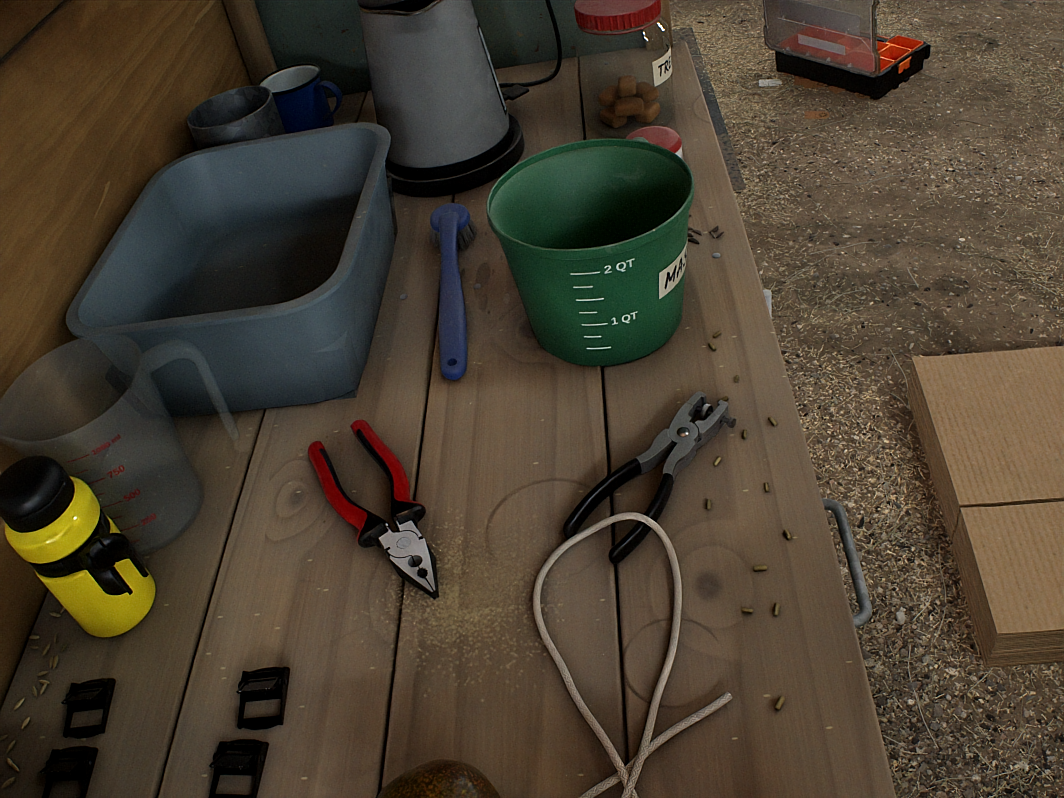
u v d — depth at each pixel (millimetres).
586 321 763
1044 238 2234
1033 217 2303
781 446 706
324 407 830
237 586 697
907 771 1369
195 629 673
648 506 669
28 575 711
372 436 768
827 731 536
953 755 1371
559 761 554
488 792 478
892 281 2213
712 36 3405
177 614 686
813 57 2921
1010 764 1341
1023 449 1645
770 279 2297
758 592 616
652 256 726
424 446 773
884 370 2001
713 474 698
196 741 603
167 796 576
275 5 1238
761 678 570
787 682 565
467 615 643
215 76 1180
